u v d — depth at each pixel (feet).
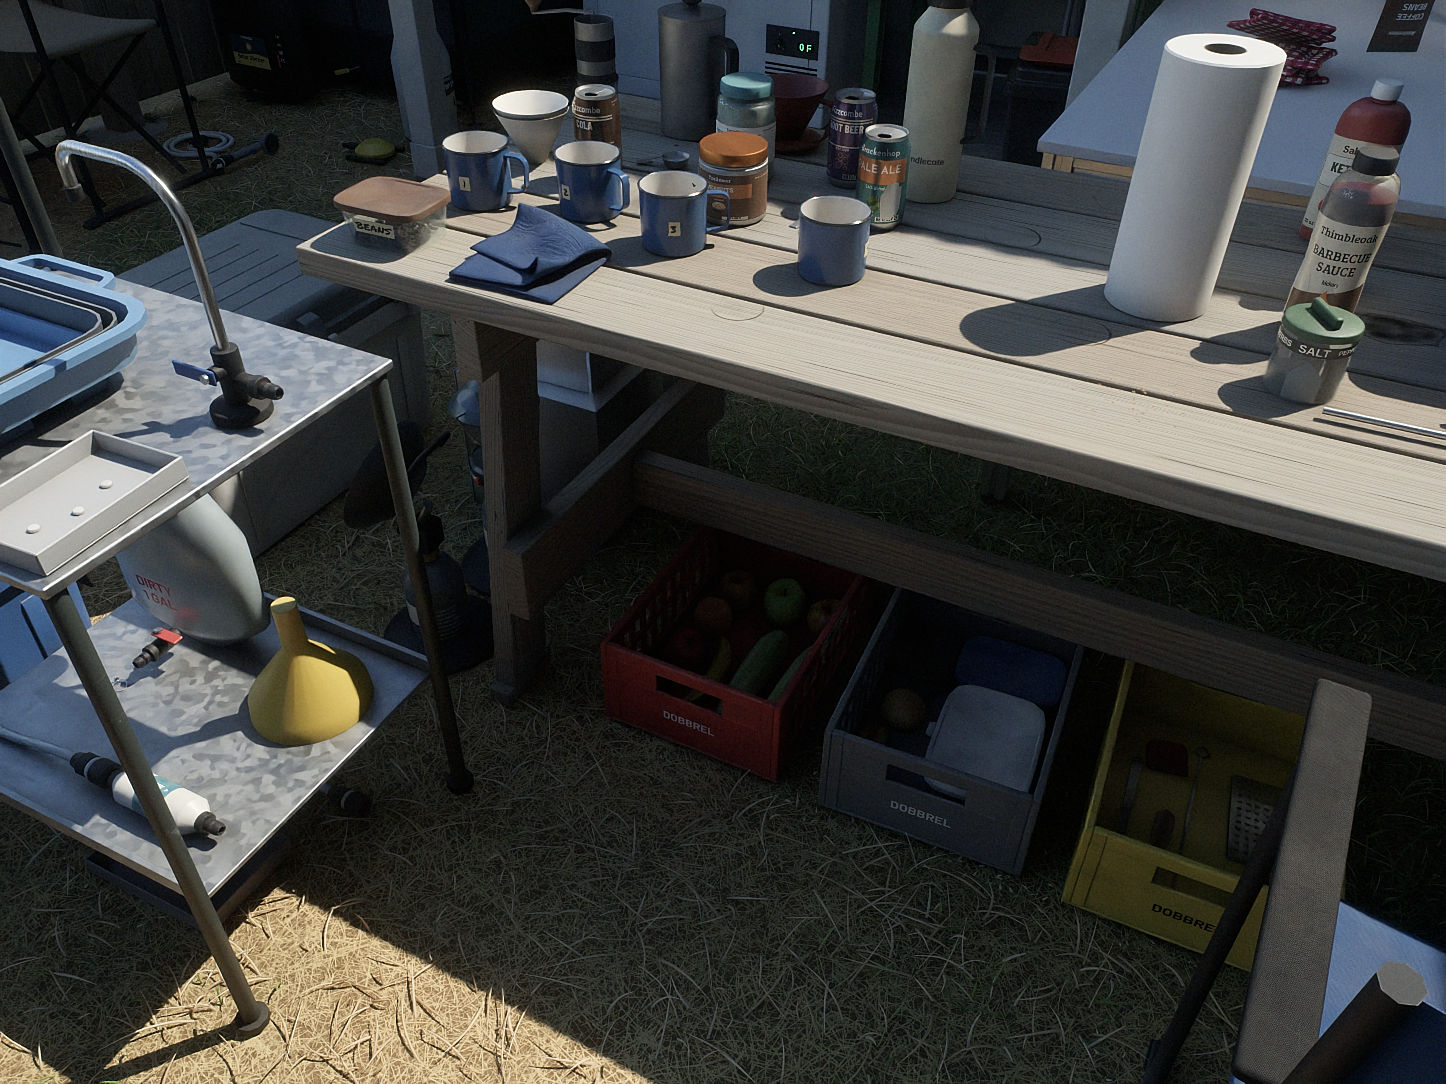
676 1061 4.523
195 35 13.514
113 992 4.730
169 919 4.995
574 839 5.343
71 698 4.932
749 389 4.045
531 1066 4.497
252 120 13.022
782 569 6.531
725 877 5.197
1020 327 4.242
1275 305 4.401
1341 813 2.807
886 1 13.409
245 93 13.755
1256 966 2.488
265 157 12.131
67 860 5.230
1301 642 6.469
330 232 4.822
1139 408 3.802
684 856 5.278
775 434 8.095
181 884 4.000
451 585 6.055
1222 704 5.673
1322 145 5.937
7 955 4.854
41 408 3.619
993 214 5.074
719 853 5.297
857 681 5.391
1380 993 1.653
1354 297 4.053
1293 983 2.452
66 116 10.101
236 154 11.772
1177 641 5.193
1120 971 4.849
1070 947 4.931
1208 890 5.108
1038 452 3.657
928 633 6.137
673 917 5.025
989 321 4.277
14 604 5.578
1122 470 3.558
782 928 4.996
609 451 6.066
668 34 5.485
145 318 3.859
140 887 4.996
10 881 5.140
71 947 4.885
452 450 7.884
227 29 13.078
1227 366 4.028
